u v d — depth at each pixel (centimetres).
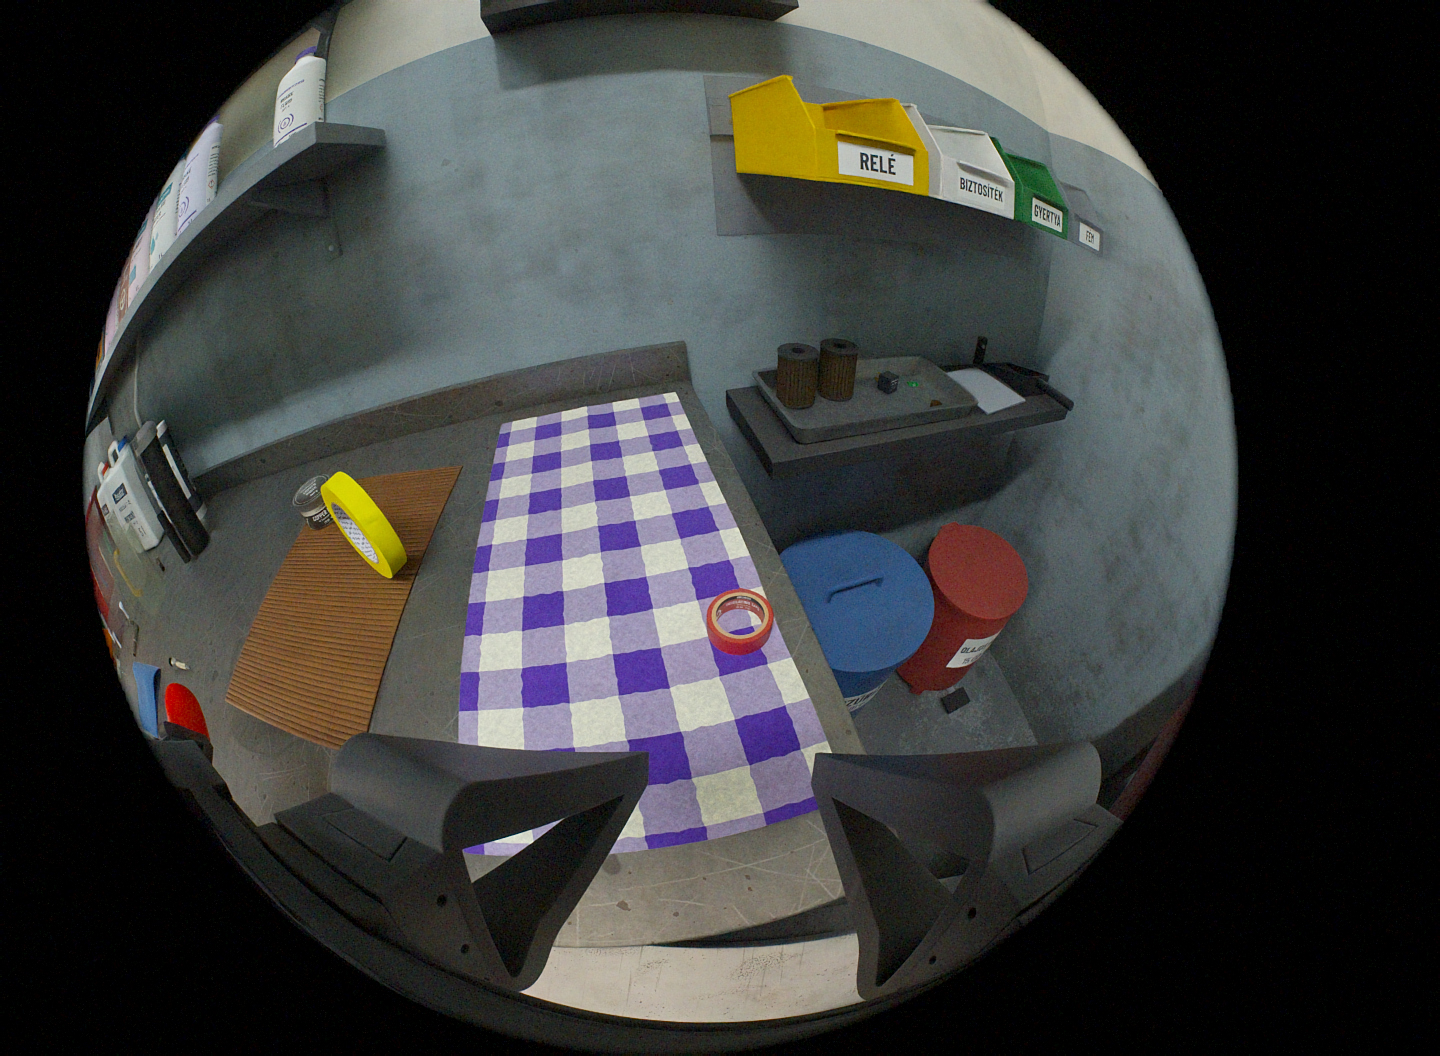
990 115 43.7
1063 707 71.7
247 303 45.4
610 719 29.5
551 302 60.7
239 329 47.2
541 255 56.1
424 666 33.7
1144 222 27.0
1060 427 77.0
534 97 41.3
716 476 50.9
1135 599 51.1
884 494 97.9
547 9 28.6
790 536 99.8
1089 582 68.9
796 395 64.6
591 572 41.0
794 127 33.4
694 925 16.7
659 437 57.5
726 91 44.3
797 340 71.0
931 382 70.3
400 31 26.6
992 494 108.5
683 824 22.8
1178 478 37.6
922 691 104.3
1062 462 77.9
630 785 8.6
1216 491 22.5
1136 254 35.2
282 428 60.7
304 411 60.3
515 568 42.1
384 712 29.6
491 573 41.8
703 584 39.0
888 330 72.1
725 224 57.5
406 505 51.4
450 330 59.7
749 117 41.6
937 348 75.9
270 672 30.7
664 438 57.2
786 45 39.2
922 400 66.4
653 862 20.9
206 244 27.7
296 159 23.9
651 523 45.6
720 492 48.3
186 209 19.4
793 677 30.9
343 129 27.1
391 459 61.1
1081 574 72.1
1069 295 62.6
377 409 62.4
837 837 6.5
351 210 44.1
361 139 31.8
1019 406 63.9
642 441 57.1
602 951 19.8
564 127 45.2
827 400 67.9
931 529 111.3
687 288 63.0
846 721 27.5
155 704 18.6
